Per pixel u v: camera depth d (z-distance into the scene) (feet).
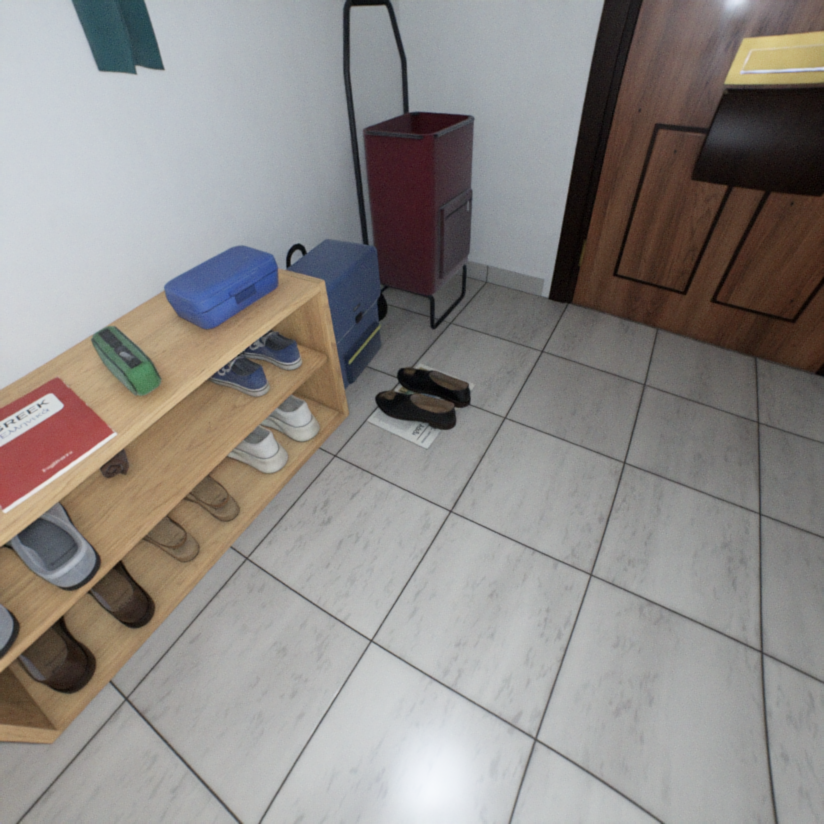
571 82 3.824
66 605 2.069
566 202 4.551
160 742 2.283
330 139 4.026
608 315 5.164
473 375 4.465
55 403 2.180
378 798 2.085
